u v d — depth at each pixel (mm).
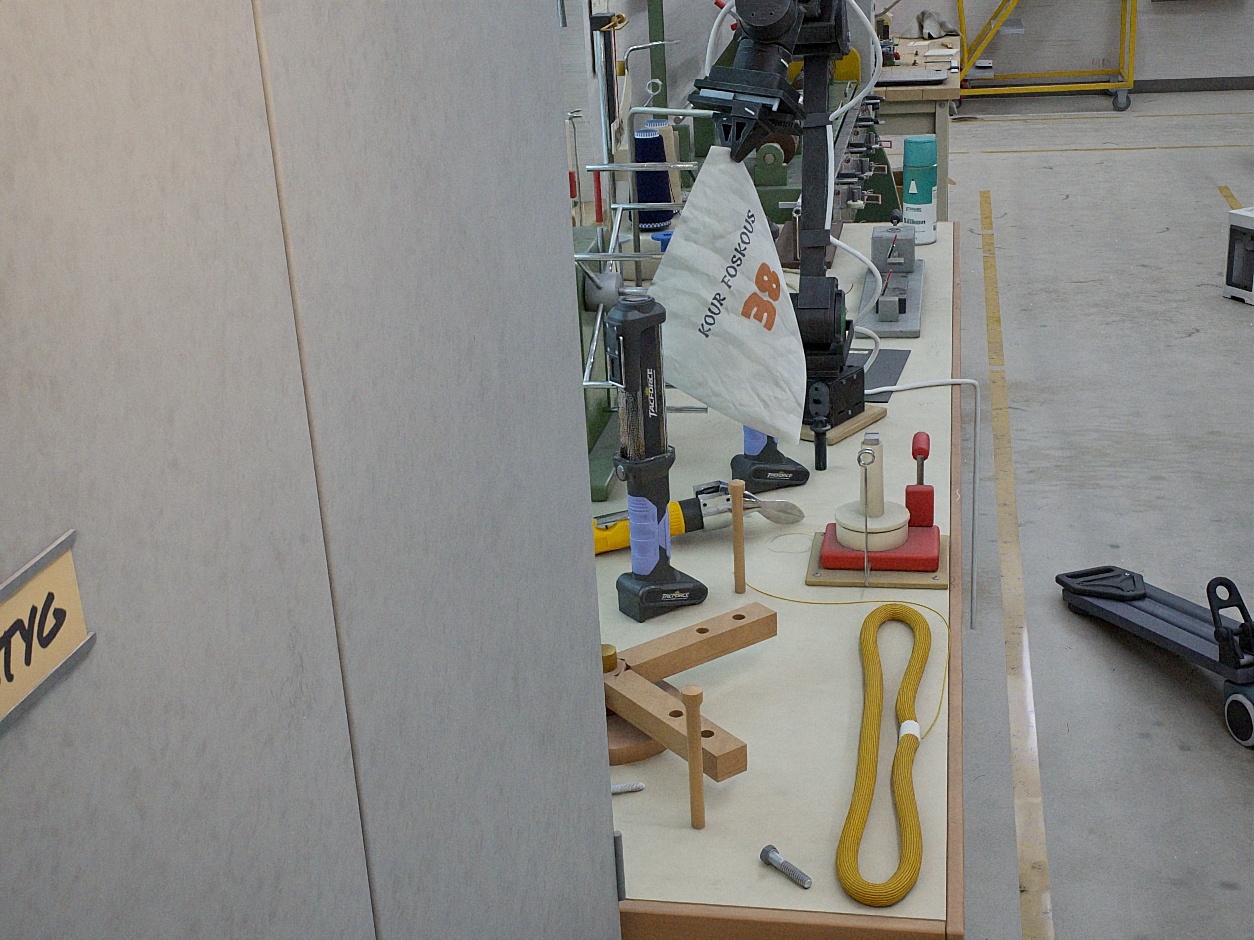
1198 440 4674
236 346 549
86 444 455
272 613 582
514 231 896
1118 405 4984
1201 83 10273
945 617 1734
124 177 474
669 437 2300
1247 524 4114
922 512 1875
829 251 3189
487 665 856
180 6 507
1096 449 4651
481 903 851
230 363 545
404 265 717
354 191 656
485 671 852
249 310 559
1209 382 5135
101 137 461
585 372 2052
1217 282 6196
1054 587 3839
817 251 2215
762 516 2017
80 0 450
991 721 3287
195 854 525
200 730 527
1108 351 5486
